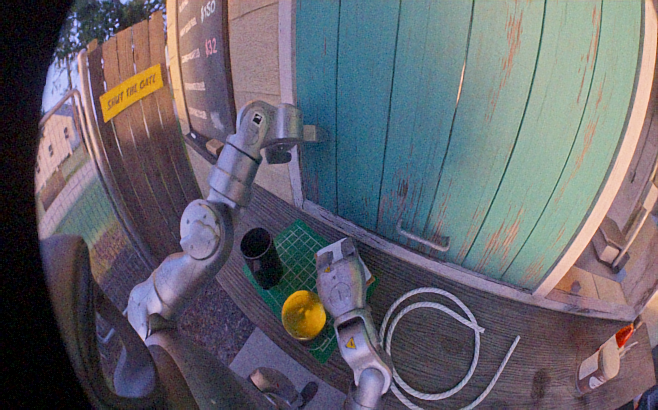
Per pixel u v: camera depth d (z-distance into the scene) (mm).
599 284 364
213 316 946
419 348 330
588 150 204
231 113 523
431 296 422
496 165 309
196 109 677
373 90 348
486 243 384
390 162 401
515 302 394
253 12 353
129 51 384
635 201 669
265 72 418
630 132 125
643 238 511
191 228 153
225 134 612
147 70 584
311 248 492
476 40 238
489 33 223
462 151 328
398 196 430
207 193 1168
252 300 357
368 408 183
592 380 122
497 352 304
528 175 285
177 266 146
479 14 216
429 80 299
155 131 797
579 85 176
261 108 219
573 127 208
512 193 313
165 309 122
